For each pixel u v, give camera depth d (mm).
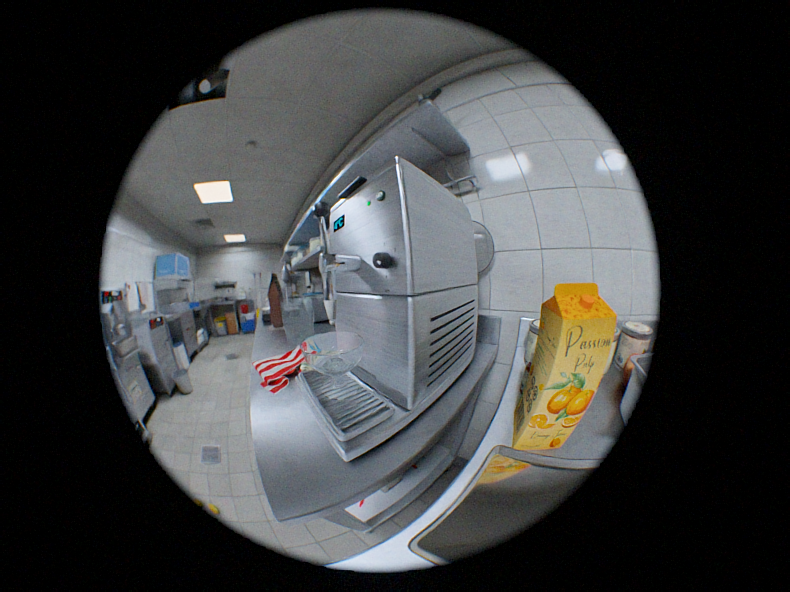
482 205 466
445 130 355
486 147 376
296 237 1612
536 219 322
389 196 197
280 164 1201
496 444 117
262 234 3277
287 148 997
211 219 1658
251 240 3478
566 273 263
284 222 2907
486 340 477
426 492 363
